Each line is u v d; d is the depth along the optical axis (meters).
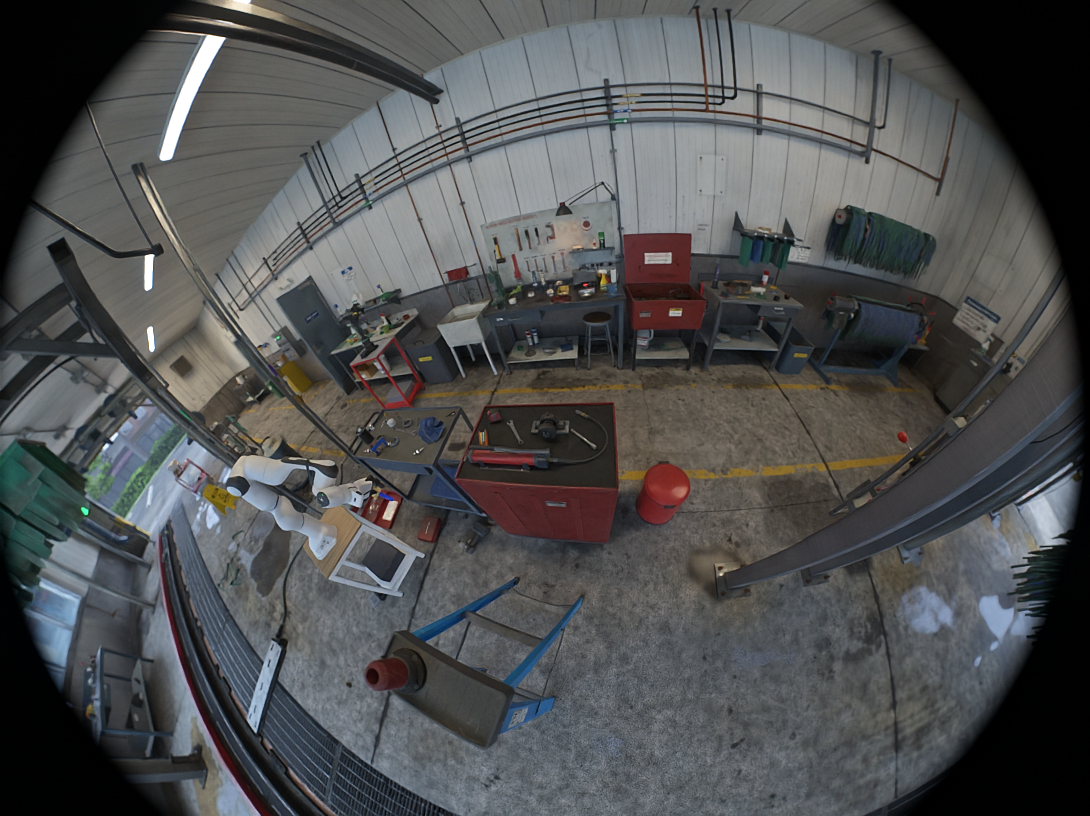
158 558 1.667
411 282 2.909
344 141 1.458
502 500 1.085
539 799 0.469
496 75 1.072
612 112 1.218
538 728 0.796
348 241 2.455
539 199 2.006
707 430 1.960
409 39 0.563
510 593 1.164
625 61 0.852
